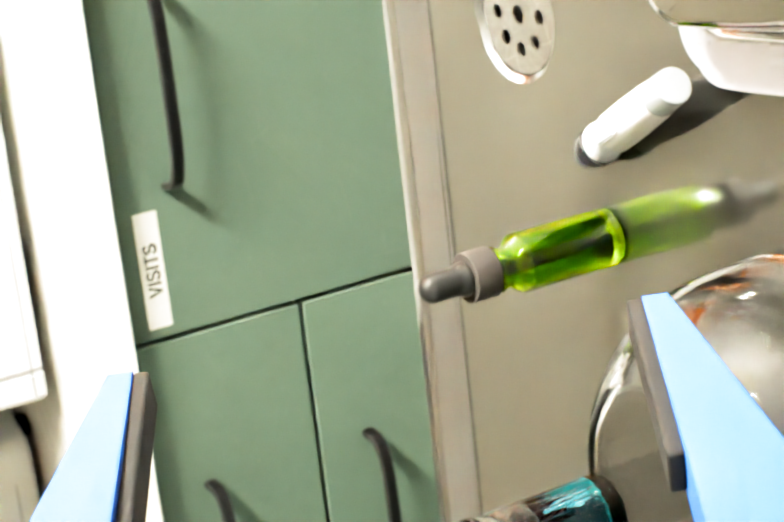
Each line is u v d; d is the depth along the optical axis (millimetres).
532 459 912
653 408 219
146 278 1726
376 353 1871
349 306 1845
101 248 1676
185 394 1770
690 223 762
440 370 952
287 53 1757
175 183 1694
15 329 1747
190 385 1771
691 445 208
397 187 1847
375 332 1866
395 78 917
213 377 1782
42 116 1647
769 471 202
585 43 796
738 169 728
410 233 942
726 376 218
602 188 810
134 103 1687
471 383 946
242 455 1815
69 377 1756
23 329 1751
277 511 1847
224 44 1722
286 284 1804
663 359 224
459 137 899
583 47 798
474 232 908
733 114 723
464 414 957
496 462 943
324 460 1864
